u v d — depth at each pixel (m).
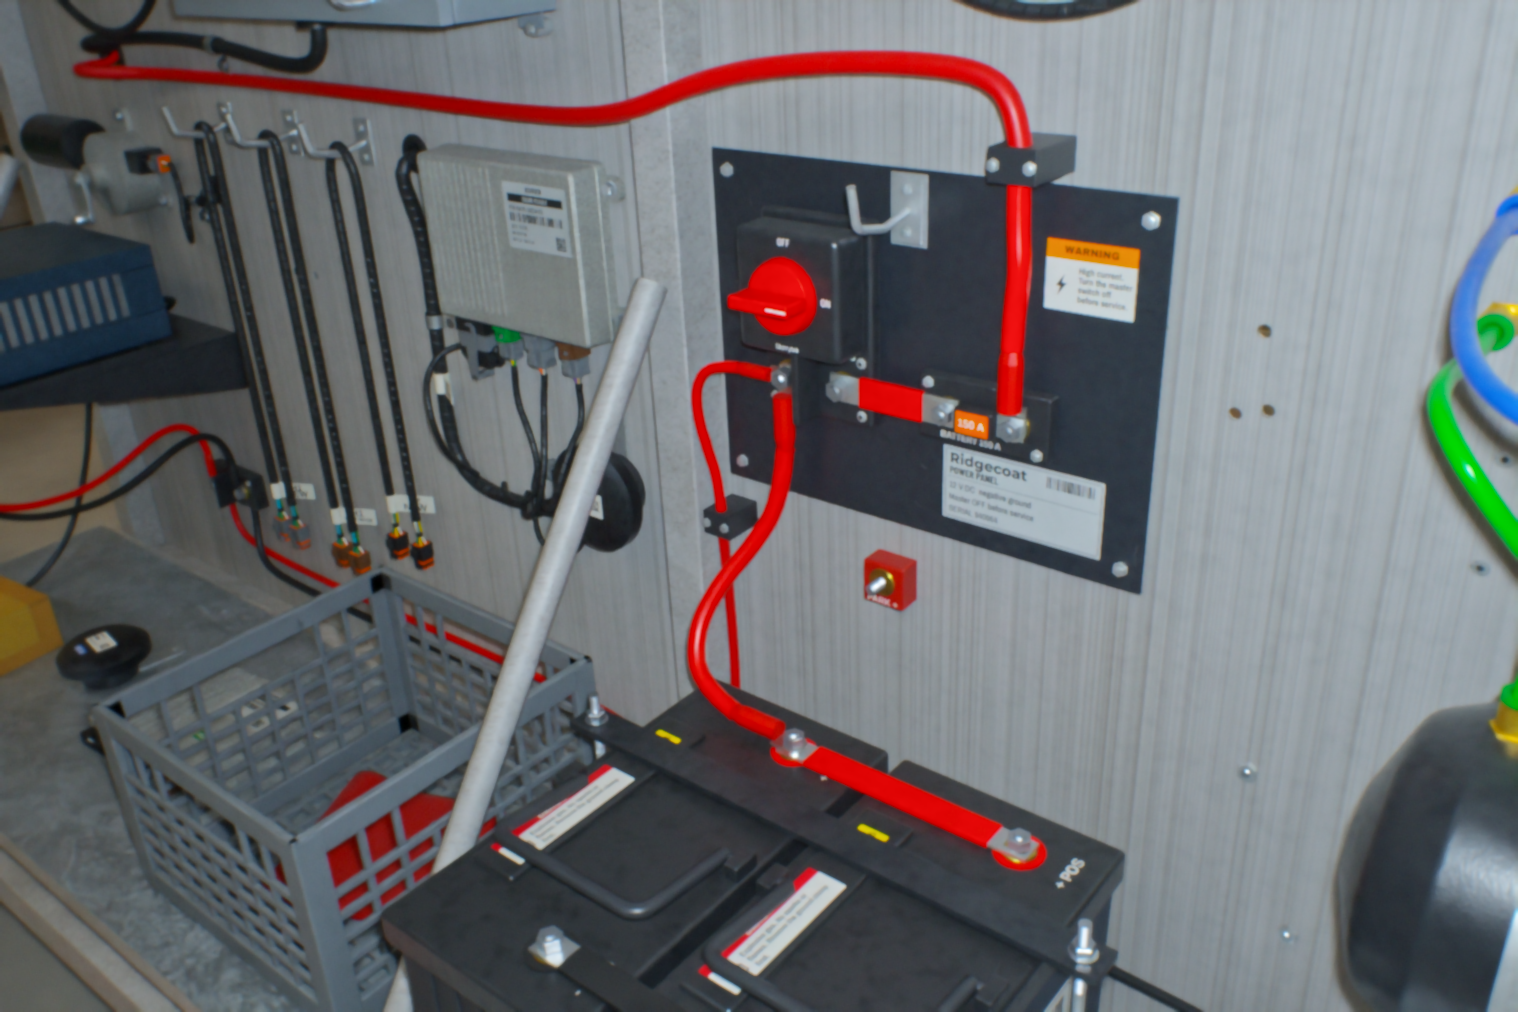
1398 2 0.647
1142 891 0.962
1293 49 0.686
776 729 0.957
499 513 1.315
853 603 1.043
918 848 0.857
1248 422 0.777
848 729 1.102
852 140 0.882
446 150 1.125
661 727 0.984
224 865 1.030
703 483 1.059
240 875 1.018
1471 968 0.583
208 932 1.126
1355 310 0.714
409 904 0.831
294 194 1.338
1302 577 0.791
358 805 0.960
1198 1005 0.968
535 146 1.082
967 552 0.949
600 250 1.059
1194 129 0.734
